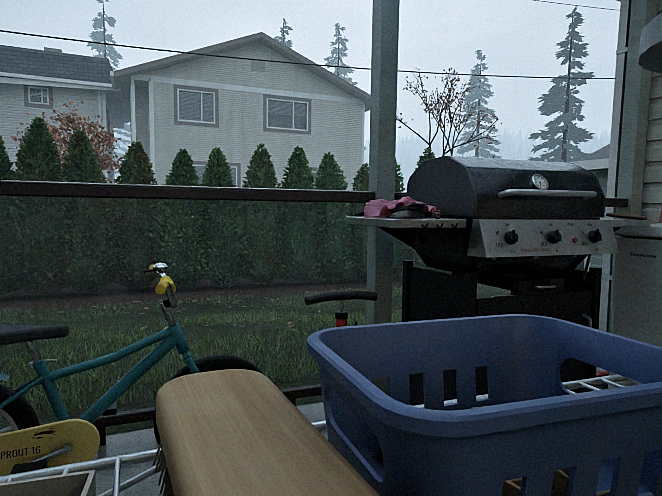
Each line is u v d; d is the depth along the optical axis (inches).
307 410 85.39
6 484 7.82
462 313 69.28
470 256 68.27
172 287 59.31
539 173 72.22
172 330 62.31
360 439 10.27
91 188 68.57
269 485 6.20
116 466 9.98
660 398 7.11
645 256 83.33
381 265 86.29
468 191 66.94
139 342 61.31
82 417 59.43
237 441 7.34
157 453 9.89
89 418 59.41
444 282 73.11
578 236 70.90
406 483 6.55
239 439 7.40
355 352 10.30
